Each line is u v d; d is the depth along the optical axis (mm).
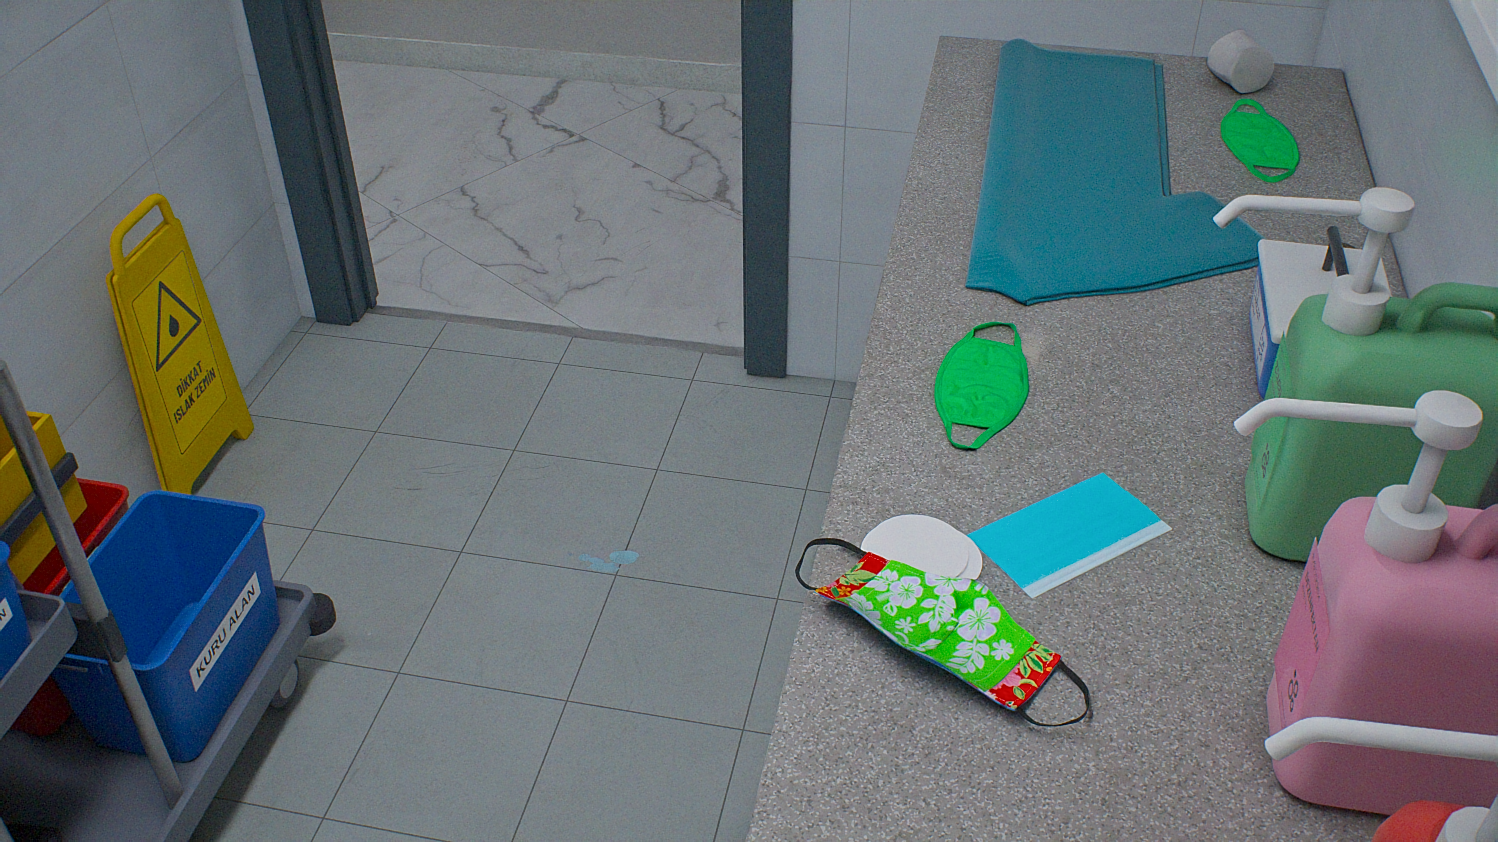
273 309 3102
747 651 2425
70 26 2315
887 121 2627
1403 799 1070
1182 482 1405
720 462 2817
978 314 1638
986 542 1340
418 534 2661
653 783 2212
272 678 2190
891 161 2677
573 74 4180
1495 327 1185
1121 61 2146
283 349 3132
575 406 2962
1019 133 1941
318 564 2600
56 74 2296
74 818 1993
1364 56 2026
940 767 1137
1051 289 1665
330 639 2454
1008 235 1744
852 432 1471
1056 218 1787
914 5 2479
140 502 2172
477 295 3294
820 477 2779
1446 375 1165
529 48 4169
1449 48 1621
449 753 2260
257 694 2147
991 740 1157
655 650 2429
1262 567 1310
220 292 2878
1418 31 1759
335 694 2357
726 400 2974
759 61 2587
